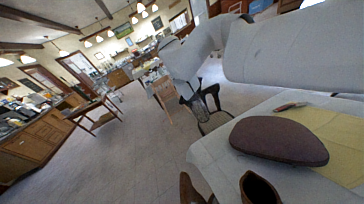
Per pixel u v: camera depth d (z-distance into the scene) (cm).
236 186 65.5
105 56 681.9
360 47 12.0
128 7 634.3
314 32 13.6
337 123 71.7
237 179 67.3
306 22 14.2
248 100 208.9
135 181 185.6
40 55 625.3
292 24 15.0
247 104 203.1
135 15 651.9
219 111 151.9
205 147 87.8
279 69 15.7
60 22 465.7
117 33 656.8
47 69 649.6
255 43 17.0
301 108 83.5
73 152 339.9
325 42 13.1
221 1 745.1
